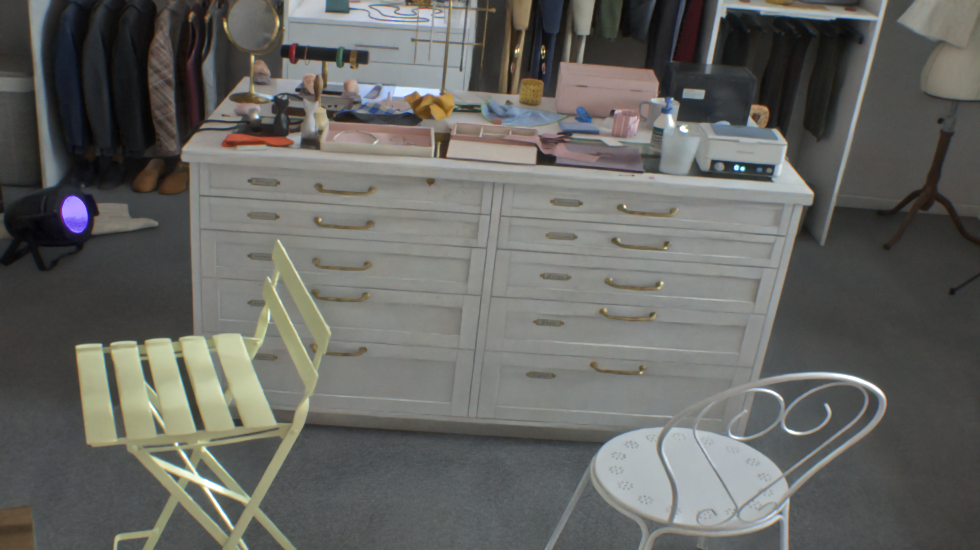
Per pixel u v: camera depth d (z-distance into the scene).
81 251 4.229
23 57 4.796
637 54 5.064
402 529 2.783
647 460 2.408
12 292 3.857
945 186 5.359
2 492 2.789
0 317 3.676
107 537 2.659
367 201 2.821
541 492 2.978
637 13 4.440
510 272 2.921
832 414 3.483
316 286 2.939
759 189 2.782
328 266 2.868
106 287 3.951
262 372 3.077
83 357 2.047
